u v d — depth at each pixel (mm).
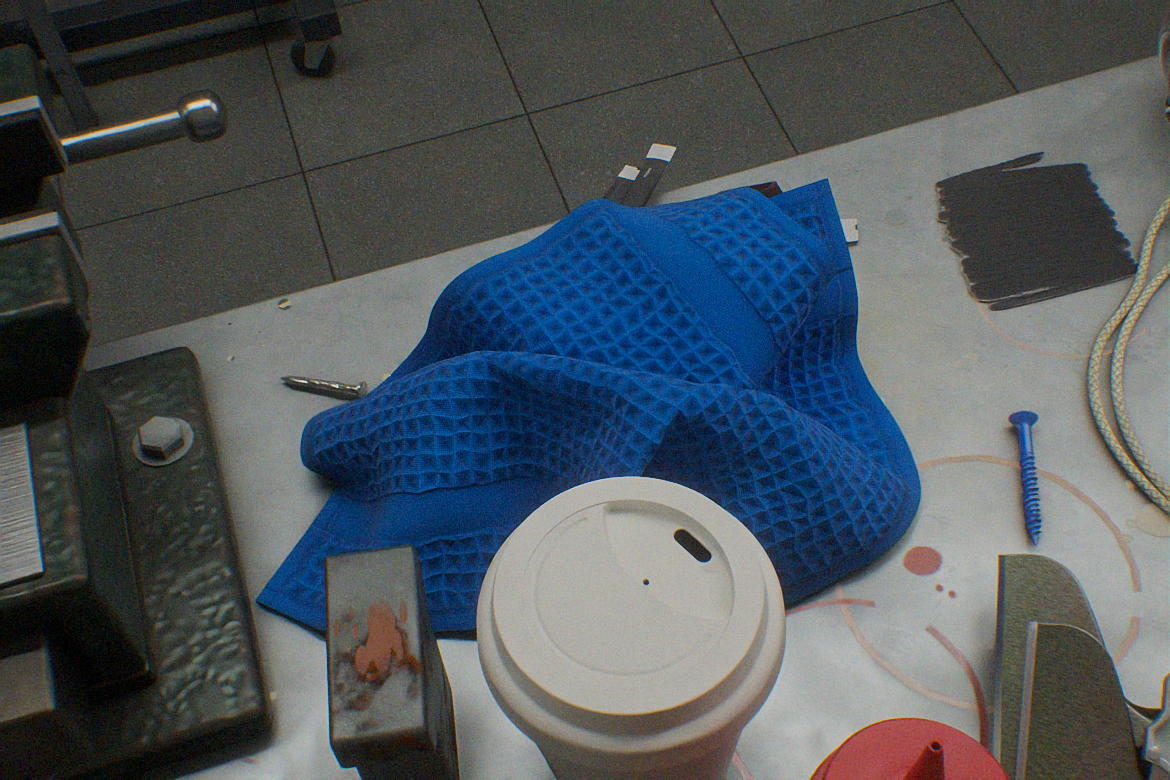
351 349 663
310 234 1923
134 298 1876
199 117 668
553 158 1979
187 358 644
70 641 533
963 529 595
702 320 573
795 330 586
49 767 516
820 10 2116
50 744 505
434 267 689
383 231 1920
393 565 498
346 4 2179
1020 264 669
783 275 577
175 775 553
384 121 2035
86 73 2121
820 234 611
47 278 513
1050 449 614
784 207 604
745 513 554
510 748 552
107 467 578
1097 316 652
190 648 562
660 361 573
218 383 656
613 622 438
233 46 2139
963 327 652
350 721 466
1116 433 617
